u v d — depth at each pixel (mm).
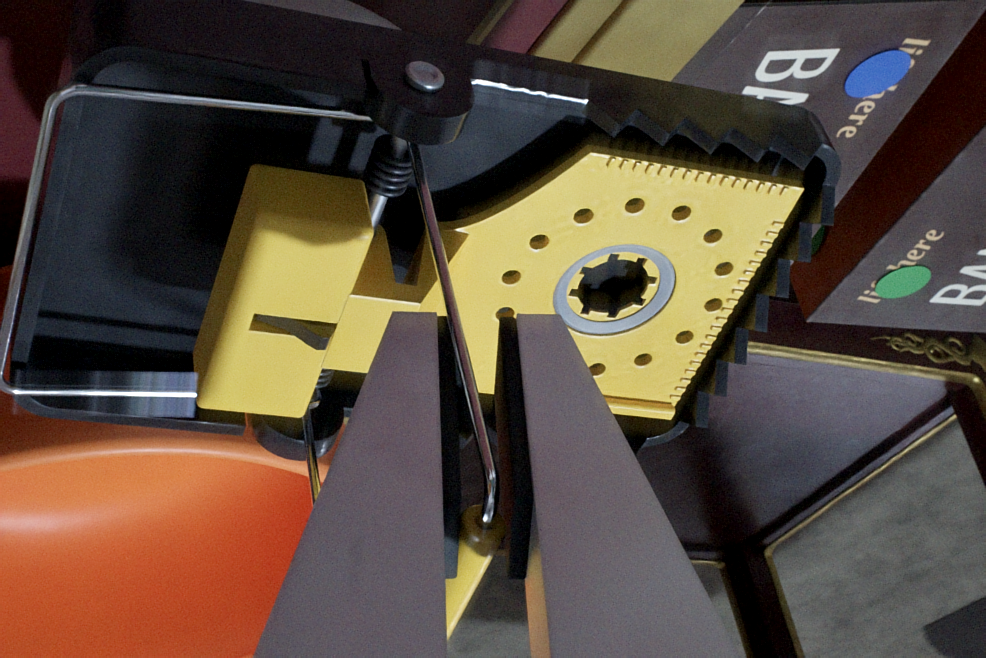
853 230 733
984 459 1606
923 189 690
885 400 1642
